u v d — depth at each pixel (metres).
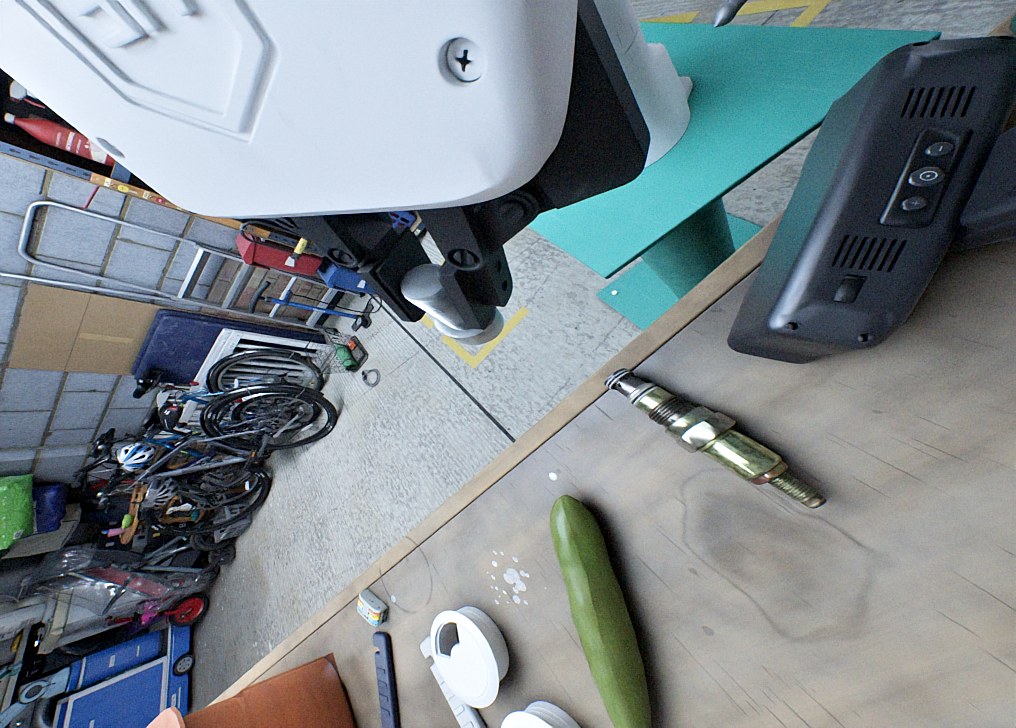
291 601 2.016
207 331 2.029
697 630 0.199
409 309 0.133
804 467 0.187
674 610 0.208
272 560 2.273
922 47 0.149
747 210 0.986
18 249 1.495
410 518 1.556
